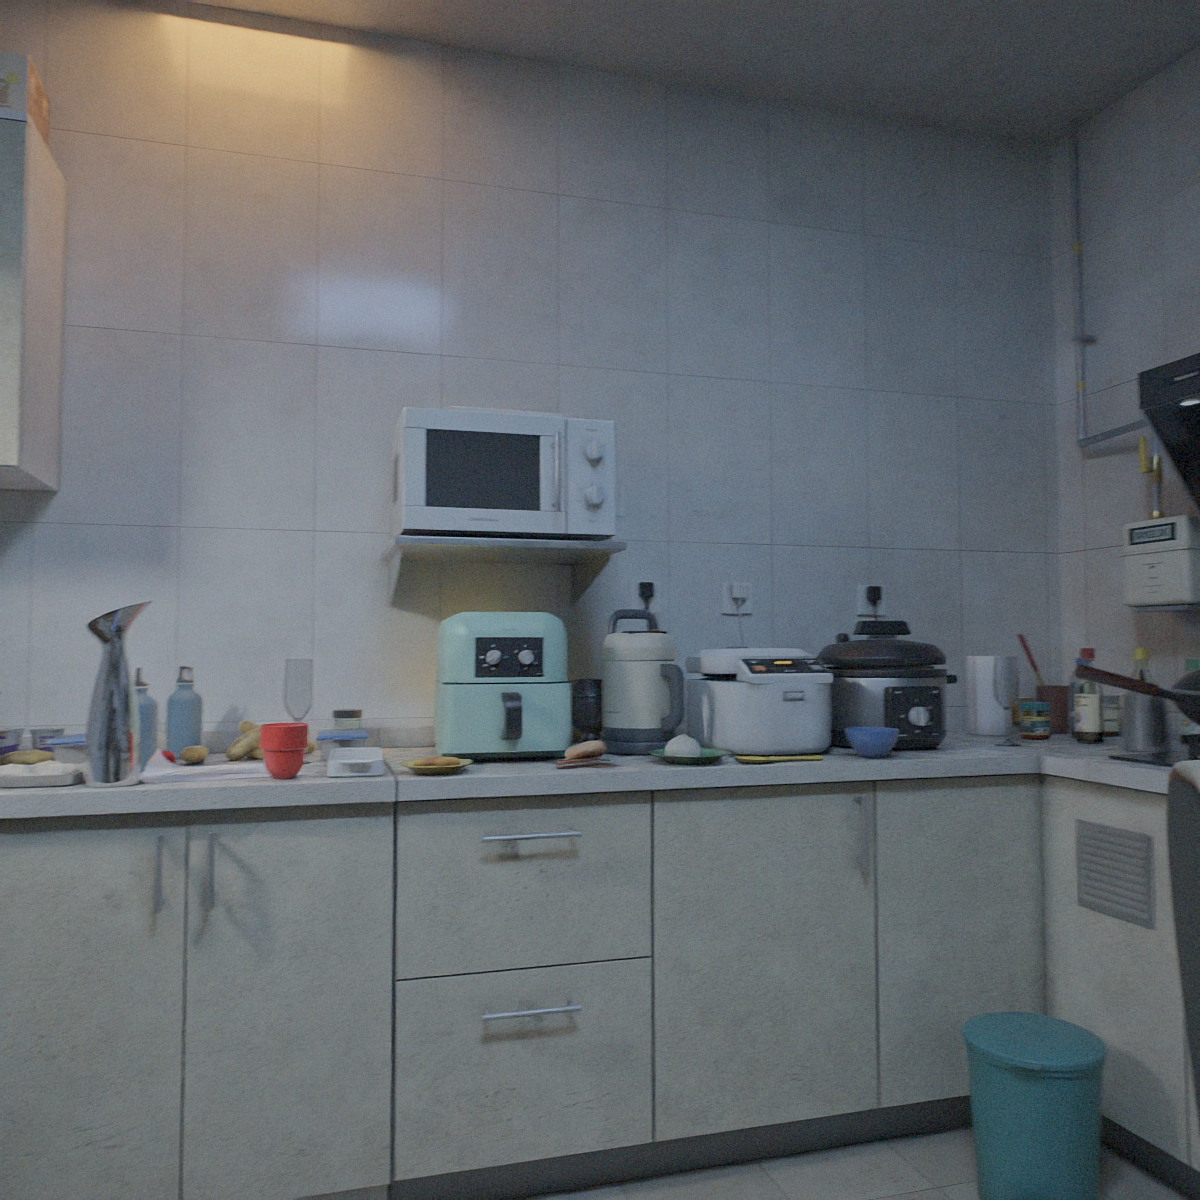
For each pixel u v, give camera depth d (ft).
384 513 7.875
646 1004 6.326
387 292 7.968
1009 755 7.123
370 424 7.878
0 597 7.085
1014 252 9.710
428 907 5.973
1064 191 9.693
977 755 7.127
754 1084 6.506
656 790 6.428
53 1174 5.347
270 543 7.621
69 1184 5.366
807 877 6.687
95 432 7.313
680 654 8.521
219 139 7.662
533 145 8.375
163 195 7.527
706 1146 6.646
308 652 7.660
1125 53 8.339
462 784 5.988
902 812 6.915
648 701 7.187
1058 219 9.767
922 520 9.266
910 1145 6.935
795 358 8.974
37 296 6.587
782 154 9.040
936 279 9.440
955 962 6.975
